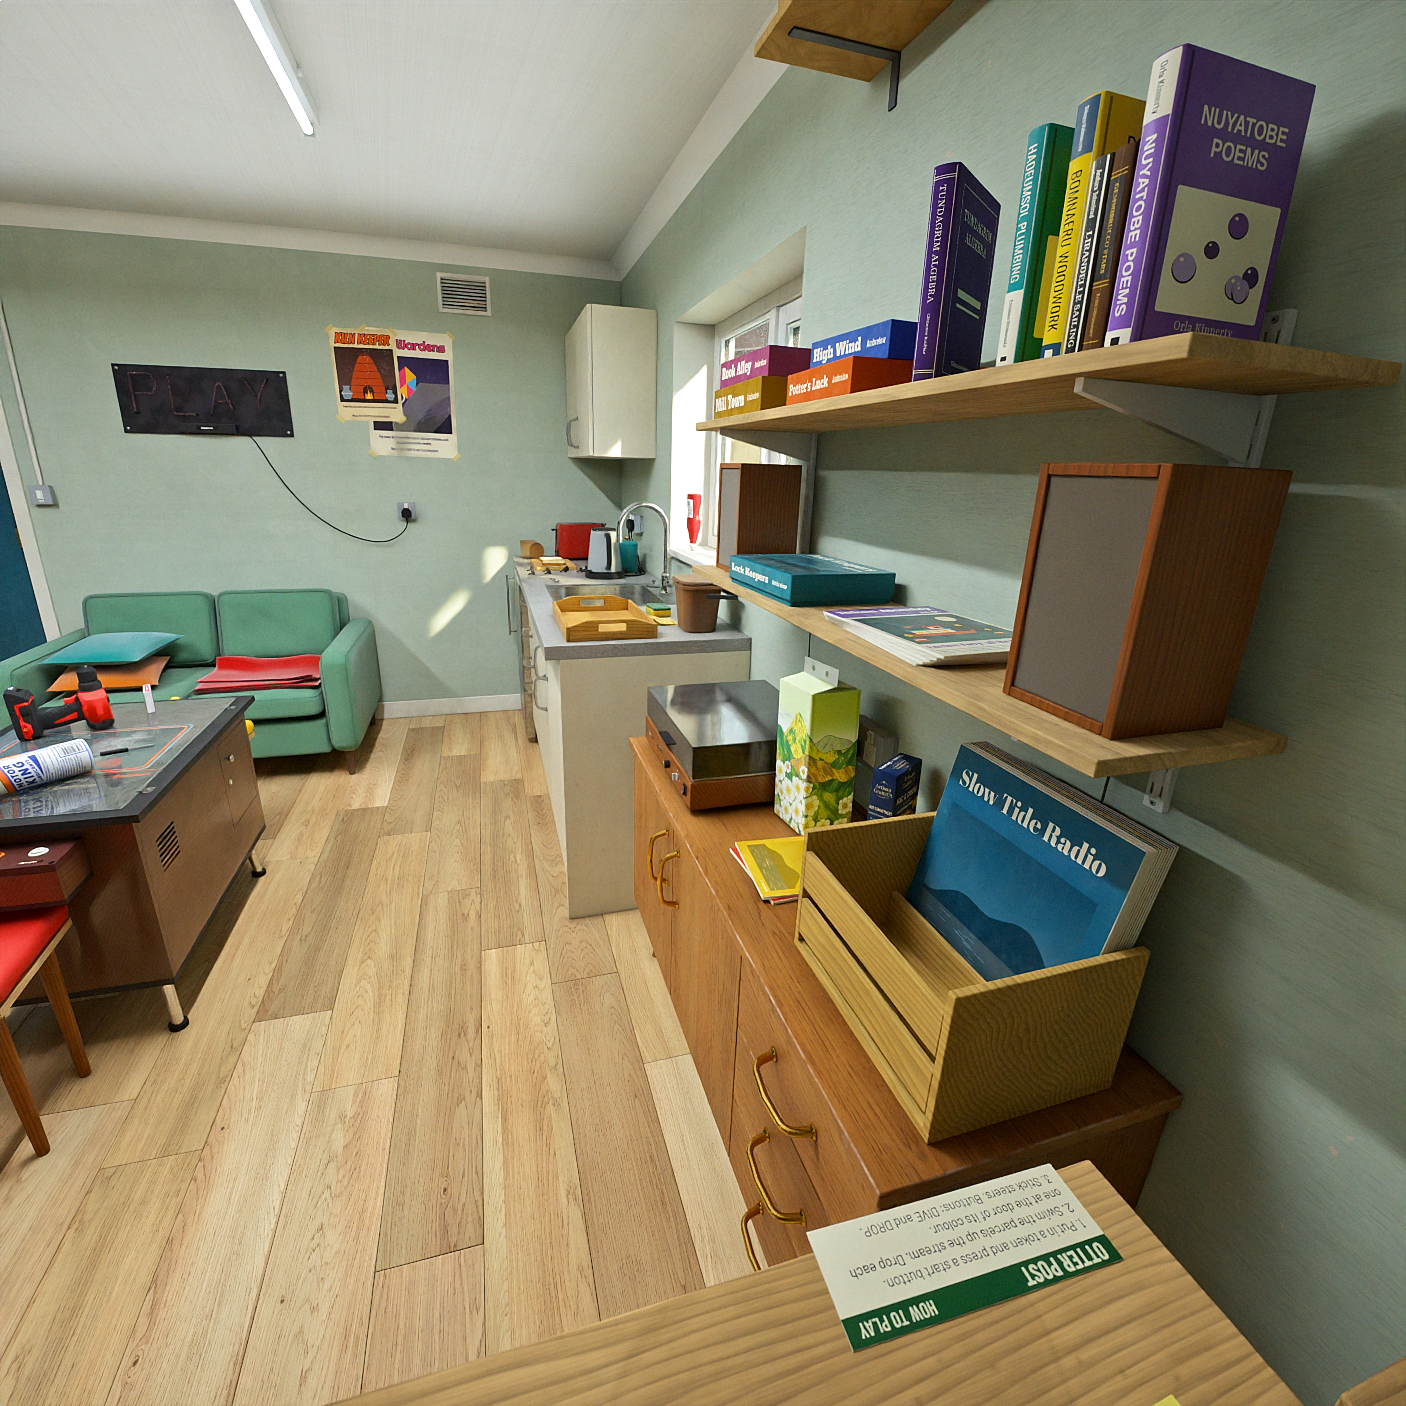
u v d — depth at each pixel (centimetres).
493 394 352.5
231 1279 118.1
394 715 386.7
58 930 145.3
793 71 157.7
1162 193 56.1
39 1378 103.0
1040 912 83.1
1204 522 58.9
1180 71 53.5
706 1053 132.7
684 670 204.3
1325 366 53.1
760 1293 42.1
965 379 72.0
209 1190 132.9
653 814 165.3
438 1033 173.3
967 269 83.0
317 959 197.5
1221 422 66.1
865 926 83.5
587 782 206.4
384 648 375.3
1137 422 81.1
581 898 218.3
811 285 156.8
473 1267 122.0
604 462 379.1
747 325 240.6
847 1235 45.5
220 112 200.0
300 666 319.0
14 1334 108.2
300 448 334.7
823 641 163.1
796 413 110.9
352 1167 138.9
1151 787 81.4
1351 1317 64.1
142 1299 114.3
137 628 311.1
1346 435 61.0
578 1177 138.8
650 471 318.2
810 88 150.6
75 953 155.3
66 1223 125.3
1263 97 56.1
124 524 322.7
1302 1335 68.5
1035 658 72.6
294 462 335.8
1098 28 81.5
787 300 207.6
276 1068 161.1
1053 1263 44.0
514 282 339.6
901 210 122.3
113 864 151.9
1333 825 64.1
